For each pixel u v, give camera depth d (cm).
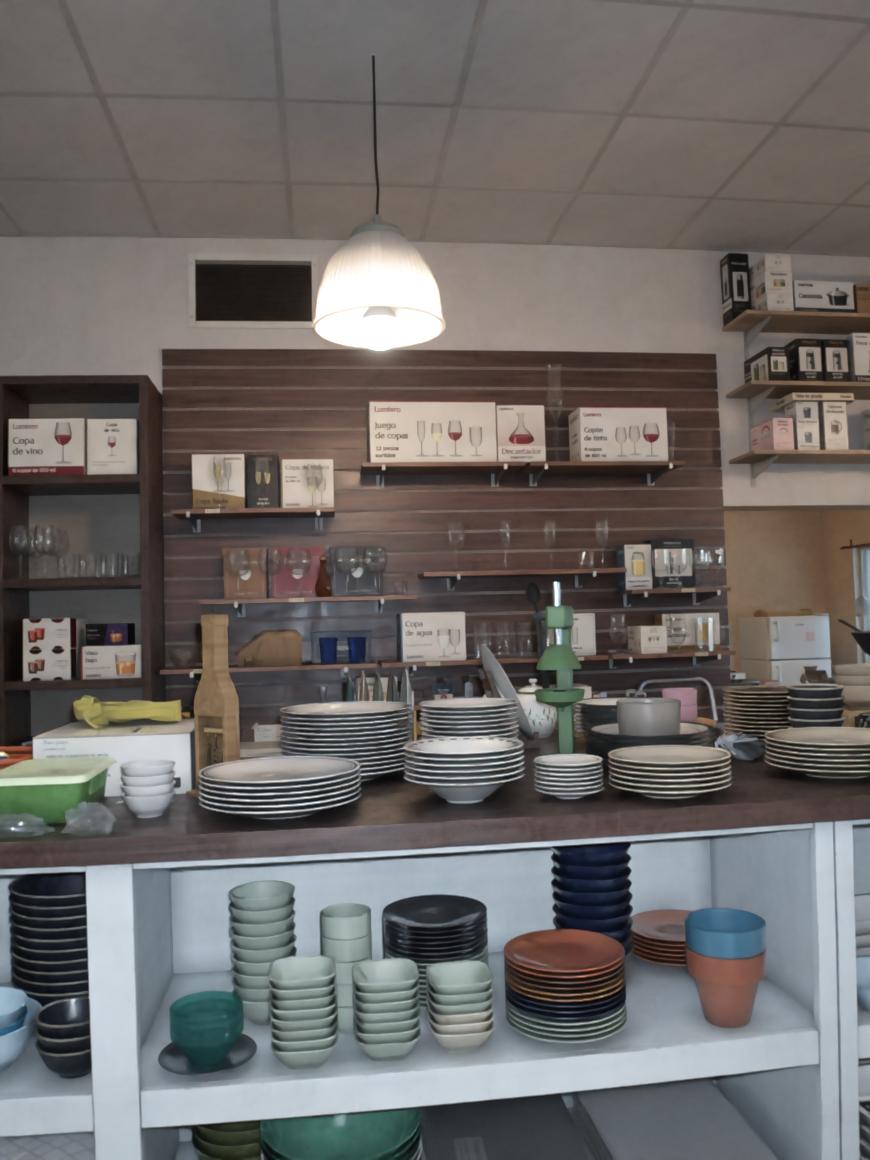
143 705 185.3
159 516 396.3
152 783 149.0
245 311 416.4
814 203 393.9
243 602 381.9
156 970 169.4
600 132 333.3
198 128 322.2
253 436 411.0
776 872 172.5
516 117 321.9
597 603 426.8
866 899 192.0
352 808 154.0
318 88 300.3
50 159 338.9
